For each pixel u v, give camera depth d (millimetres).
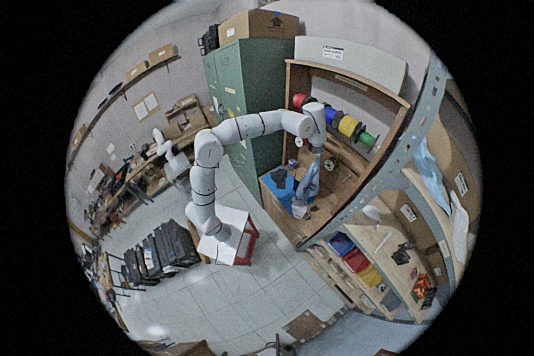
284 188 1162
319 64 412
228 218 1009
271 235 1740
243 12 201
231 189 2163
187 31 643
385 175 258
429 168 175
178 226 1360
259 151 1044
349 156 622
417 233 373
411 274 296
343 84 528
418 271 289
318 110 465
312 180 898
